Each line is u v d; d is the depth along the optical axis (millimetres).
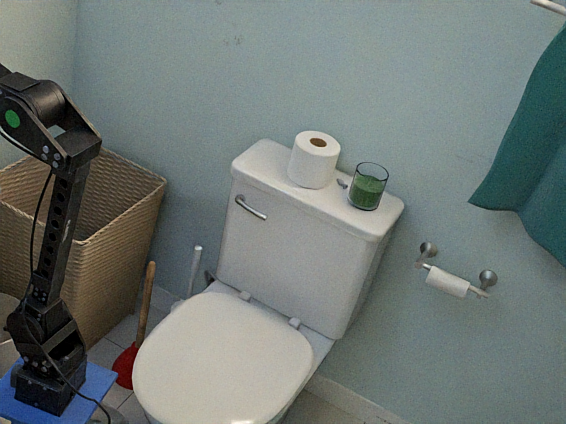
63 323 1407
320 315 2116
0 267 2281
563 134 1743
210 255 2478
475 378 2228
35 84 1172
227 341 1989
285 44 2043
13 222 2144
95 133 1198
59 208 1267
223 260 2187
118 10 2232
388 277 2213
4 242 2207
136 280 2532
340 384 2467
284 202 2001
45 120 1165
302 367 1980
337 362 2433
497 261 2039
